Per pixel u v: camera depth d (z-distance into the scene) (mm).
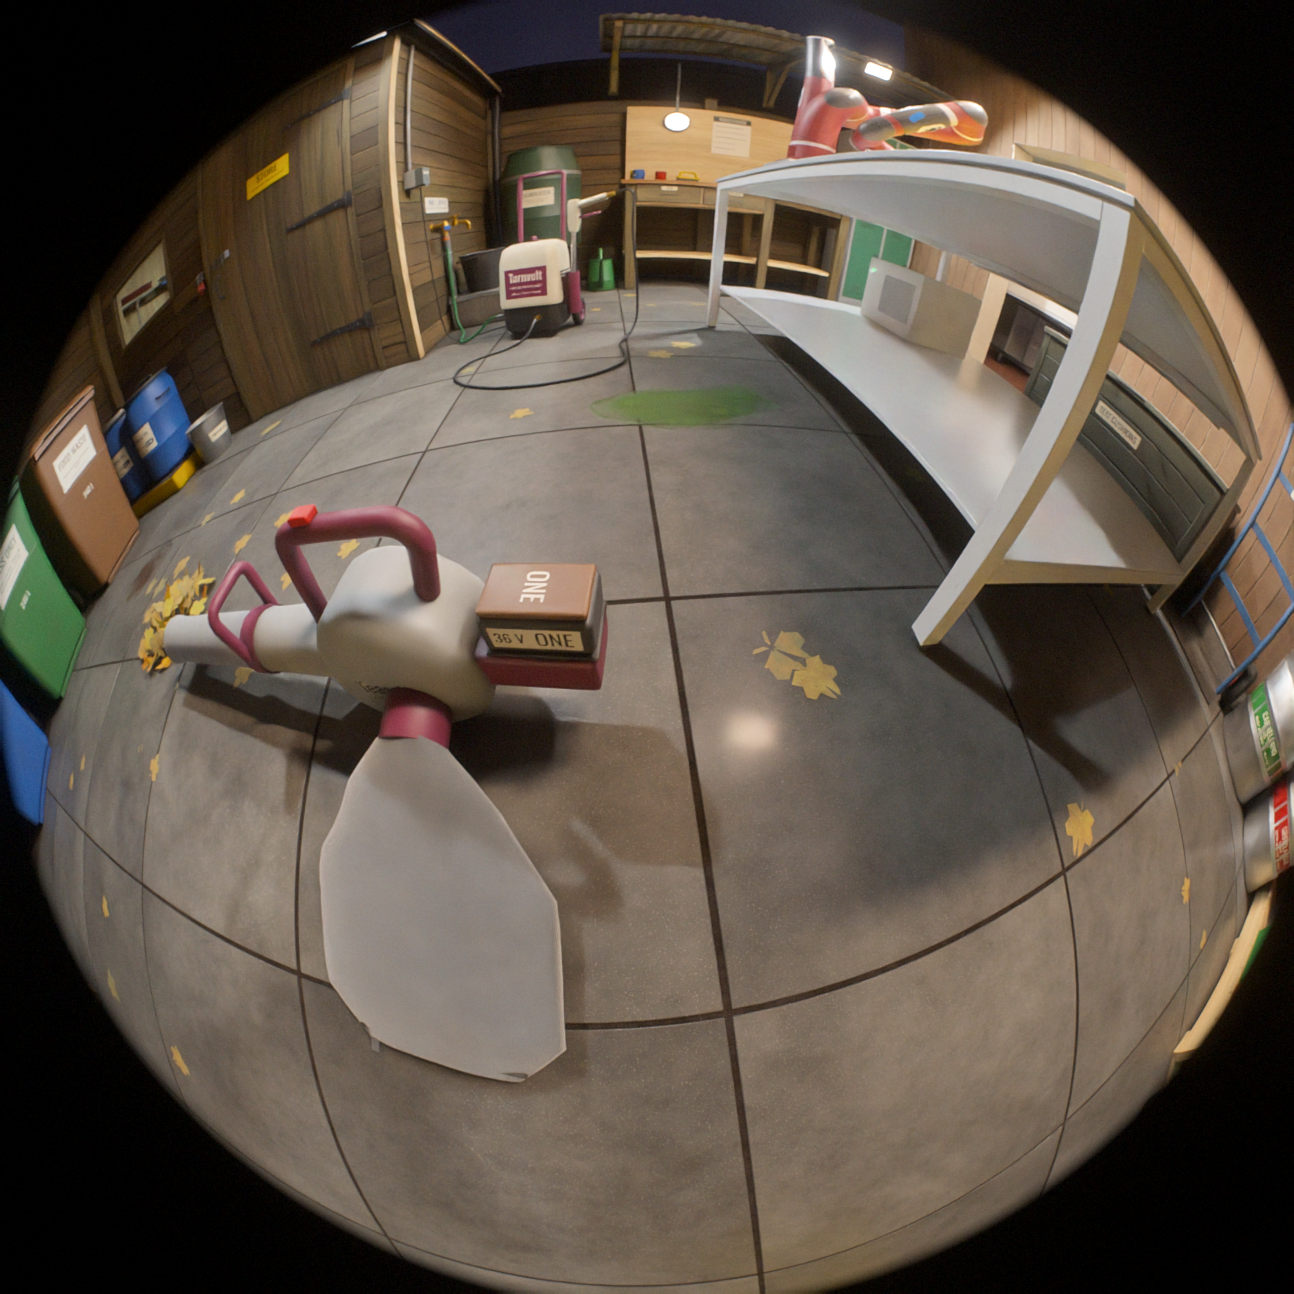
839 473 963
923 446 650
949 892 437
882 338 1182
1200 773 453
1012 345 2373
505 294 1381
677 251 2428
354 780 411
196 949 254
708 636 668
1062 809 485
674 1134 261
